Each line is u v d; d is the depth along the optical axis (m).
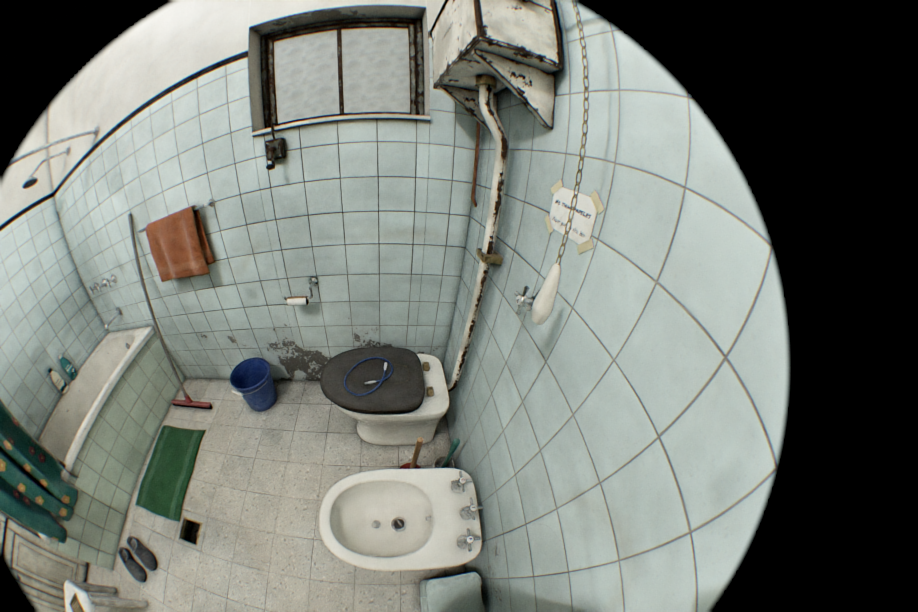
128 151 0.524
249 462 1.259
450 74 0.344
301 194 0.873
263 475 1.209
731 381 0.069
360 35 0.411
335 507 0.788
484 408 0.881
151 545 0.807
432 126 0.659
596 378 0.335
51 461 0.460
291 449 1.328
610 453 0.281
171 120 0.500
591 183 0.259
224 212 0.893
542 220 0.447
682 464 0.132
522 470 0.574
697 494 0.092
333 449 1.332
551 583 0.326
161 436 1.319
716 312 0.088
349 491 0.830
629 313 0.249
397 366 1.137
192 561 0.812
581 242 0.335
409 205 0.909
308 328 1.378
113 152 0.483
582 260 0.345
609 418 0.295
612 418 0.288
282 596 0.771
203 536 0.924
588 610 0.189
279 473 1.223
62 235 0.659
